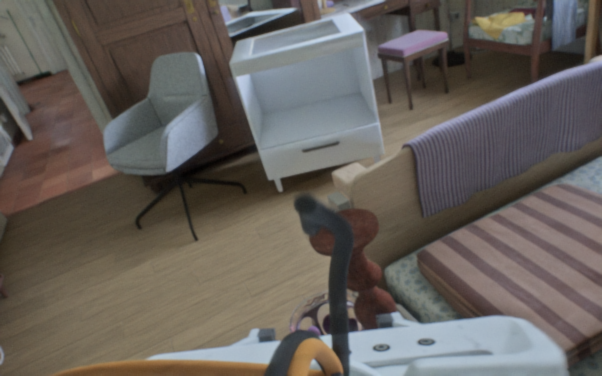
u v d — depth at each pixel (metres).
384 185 1.070
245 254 2.195
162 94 2.596
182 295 2.040
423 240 1.205
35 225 3.036
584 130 1.262
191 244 2.384
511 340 0.194
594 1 2.517
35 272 2.512
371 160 2.712
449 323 0.226
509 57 3.656
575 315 0.794
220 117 2.933
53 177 3.752
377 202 1.082
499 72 3.431
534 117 1.176
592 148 1.346
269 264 2.084
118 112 2.666
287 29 2.625
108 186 3.315
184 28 2.634
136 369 0.136
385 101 3.469
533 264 0.915
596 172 1.250
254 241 2.272
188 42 2.669
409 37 3.187
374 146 2.469
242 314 1.845
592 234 0.948
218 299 1.959
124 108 2.670
